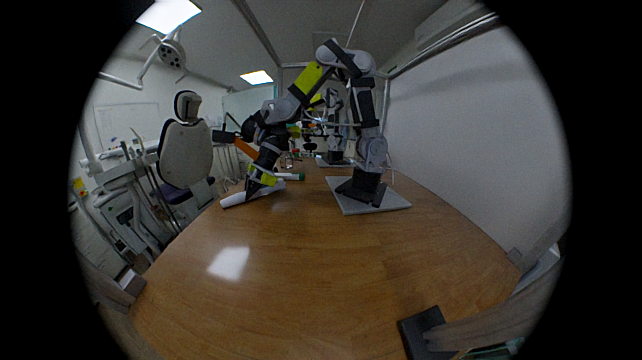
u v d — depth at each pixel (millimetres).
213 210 222
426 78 284
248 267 126
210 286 90
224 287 95
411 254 148
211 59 800
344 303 98
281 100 187
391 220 226
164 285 63
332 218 230
